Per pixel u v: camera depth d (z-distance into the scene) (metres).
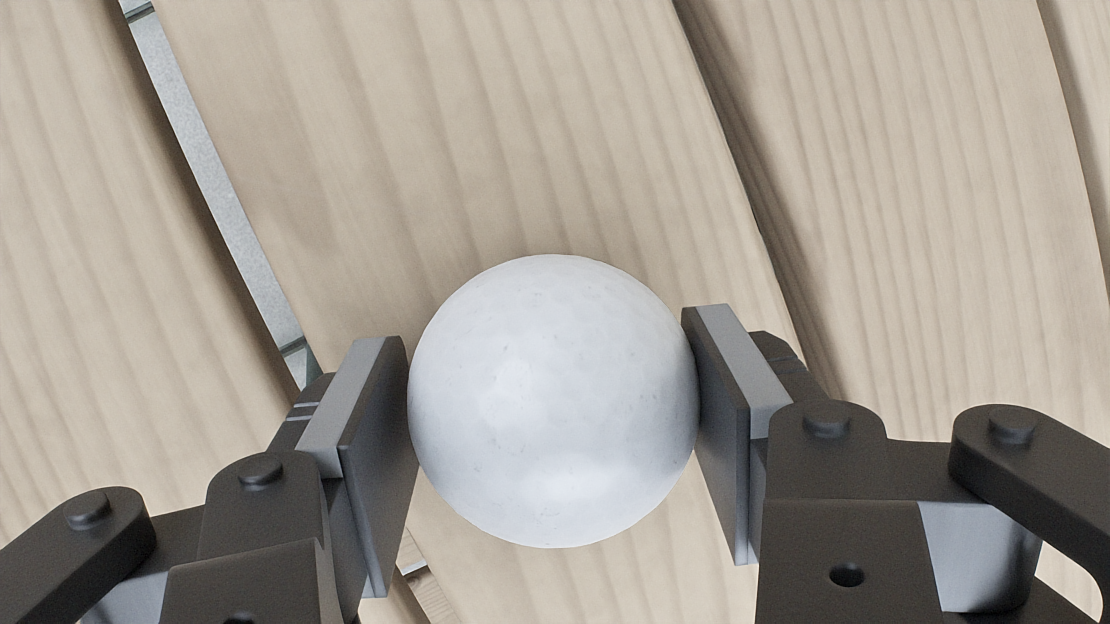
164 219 0.117
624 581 0.147
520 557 0.141
